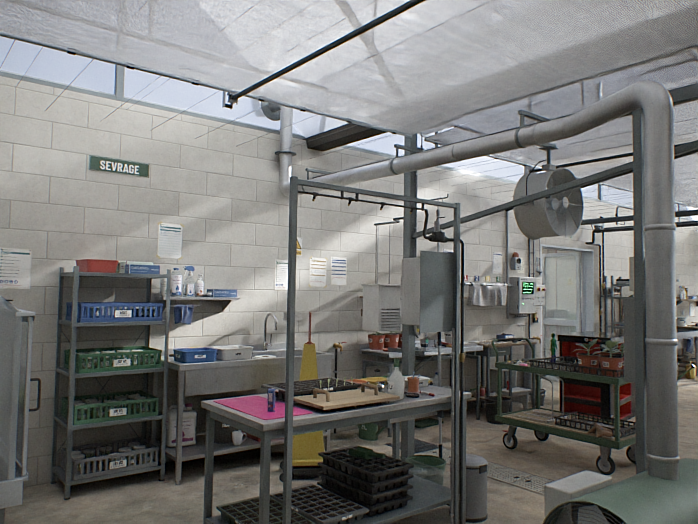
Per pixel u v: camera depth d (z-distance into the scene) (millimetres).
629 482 2409
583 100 3921
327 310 6007
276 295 5628
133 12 2781
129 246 4765
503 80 3598
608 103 2849
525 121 4434
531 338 8196
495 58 3249
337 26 2898
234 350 4725
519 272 8104
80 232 4533
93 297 4578
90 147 4598
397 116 4314
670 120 2540
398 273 6655
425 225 3409
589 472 2602
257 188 5533
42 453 4320
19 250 4266
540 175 4143
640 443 3210
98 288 4604
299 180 2833
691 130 4616
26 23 2869
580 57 3226
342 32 2960
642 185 3272
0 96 4220
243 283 5409
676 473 2466
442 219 7149
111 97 4784
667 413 2471
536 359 5391
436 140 4935
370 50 3182
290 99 3940
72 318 4065
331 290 6047
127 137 4782
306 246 5867
